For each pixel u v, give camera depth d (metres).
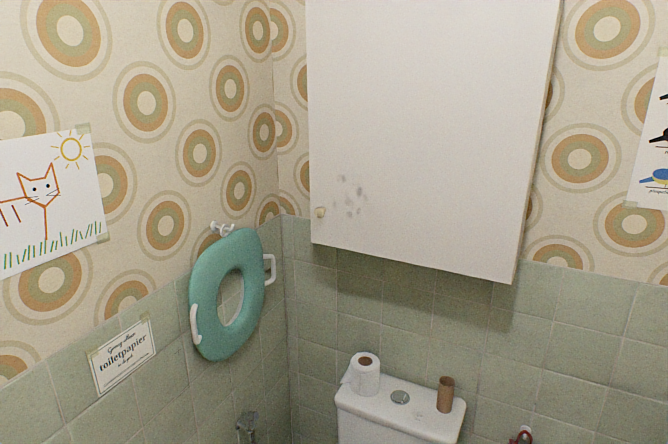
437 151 0.962
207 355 1.154
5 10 0.655
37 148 0.726
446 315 1.289
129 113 0.872
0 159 0.680
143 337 0.988
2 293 0.717
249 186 1.264
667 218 0.972
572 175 1.025
